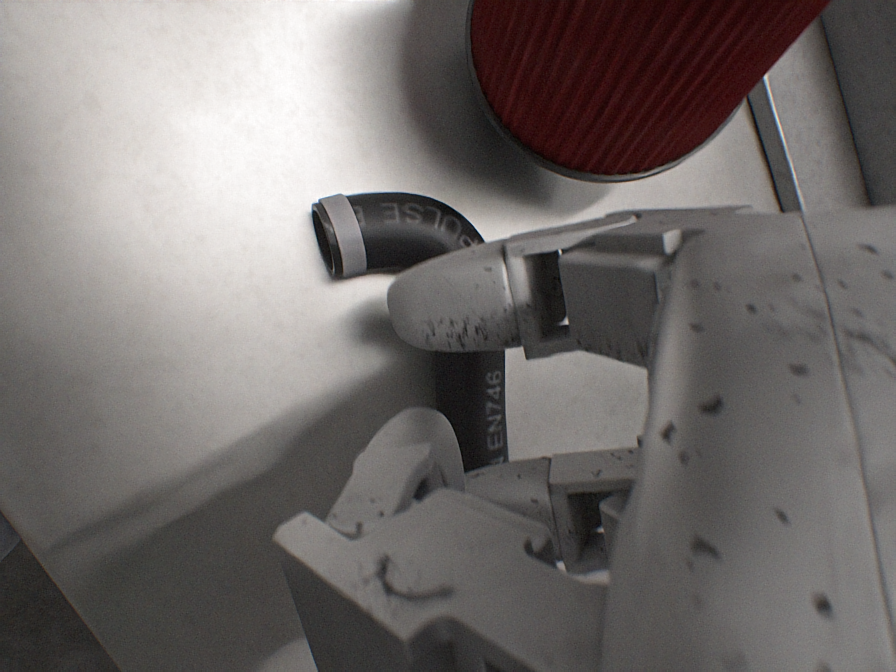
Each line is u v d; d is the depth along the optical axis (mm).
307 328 201
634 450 148
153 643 199
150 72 179
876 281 57
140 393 189
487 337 134
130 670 198
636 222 118
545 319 138
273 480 204
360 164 200
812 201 245
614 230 115
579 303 118
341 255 178
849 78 236
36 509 184
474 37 178
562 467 148
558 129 164
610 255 111
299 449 206
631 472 139
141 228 183
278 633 211
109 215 180
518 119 174
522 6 135
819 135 242
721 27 112
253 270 194
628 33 117
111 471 189
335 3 191
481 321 132
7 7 166
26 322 177
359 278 204
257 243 193
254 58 186
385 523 88
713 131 182
